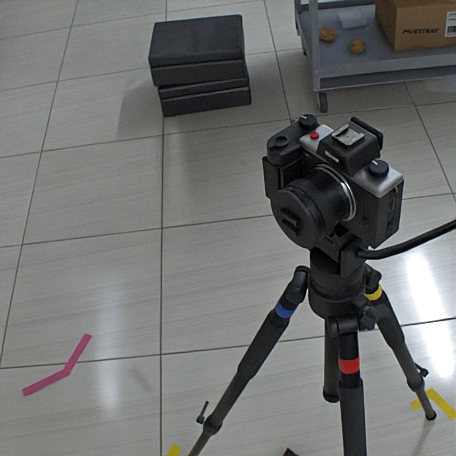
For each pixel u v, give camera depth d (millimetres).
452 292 1733
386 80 2234
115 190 2165
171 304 1818
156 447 1525
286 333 1710
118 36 2865
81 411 1613
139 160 2256
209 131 2321
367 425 1503
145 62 2686
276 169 644
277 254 1899
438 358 1601
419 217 1933
